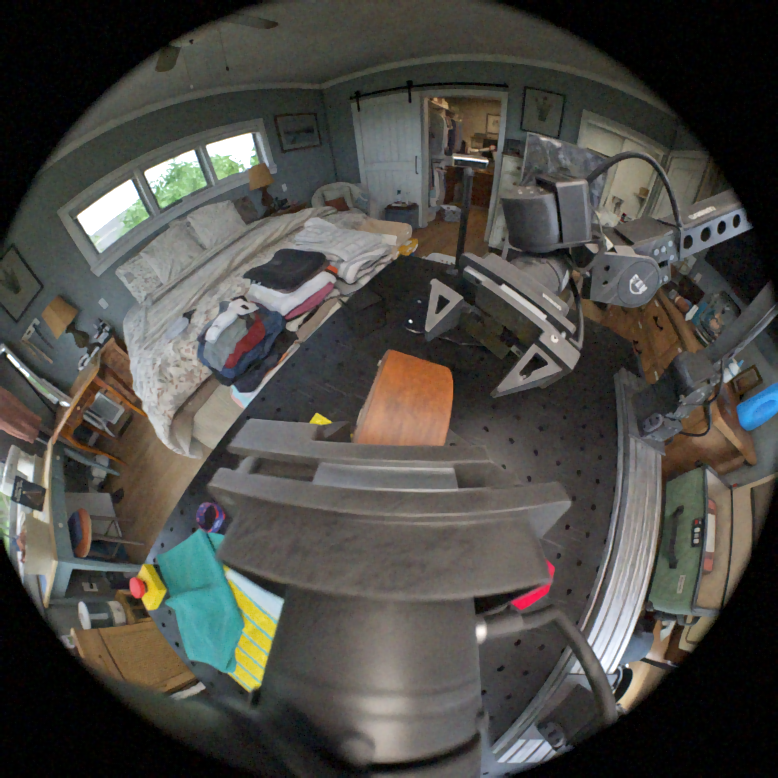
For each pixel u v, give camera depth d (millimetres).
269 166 1844
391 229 1002
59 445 564
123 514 931
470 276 156
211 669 134
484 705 104
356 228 1361
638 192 1448
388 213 2616
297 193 2470
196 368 814
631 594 126
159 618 171
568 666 99
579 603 174
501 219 1944
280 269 701
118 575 515
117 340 1310
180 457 1213
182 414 843
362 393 429
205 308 902
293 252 747
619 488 251
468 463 59
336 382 449
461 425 377
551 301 131
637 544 170
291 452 64
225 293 975
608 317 1243
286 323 792
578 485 287
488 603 54
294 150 1950
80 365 924
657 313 634
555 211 107
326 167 2530
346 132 2025
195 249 1426
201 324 844
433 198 3026
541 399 387
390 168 2309
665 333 563
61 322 634
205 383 935
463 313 188
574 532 246
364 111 1629
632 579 141
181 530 289
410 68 932
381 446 67
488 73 706
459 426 376
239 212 1840
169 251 1221
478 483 64
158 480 1112
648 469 231
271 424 76
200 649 153
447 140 2230
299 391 444
